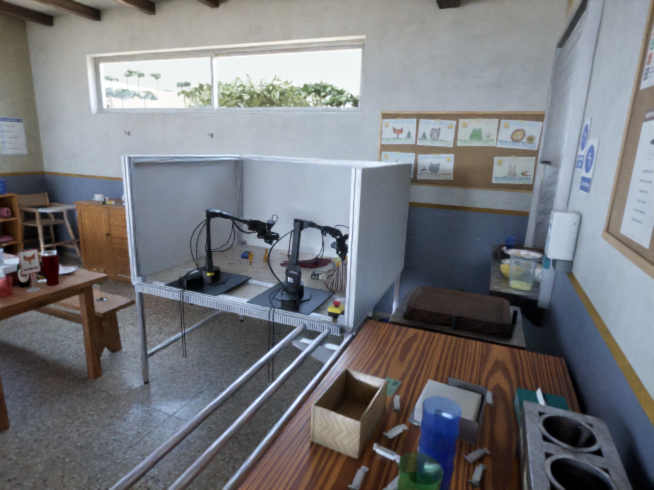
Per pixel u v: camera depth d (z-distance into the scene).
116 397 2.572
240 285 2.538
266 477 0.876
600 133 1.436
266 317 2.161
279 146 3.966
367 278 2.143
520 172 3.187
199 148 4.337
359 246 1.936
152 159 2.532
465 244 3.476
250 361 3.057
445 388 1.154
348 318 2.014
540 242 3.020
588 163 1.546
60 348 3.143
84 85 4.786
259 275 2.746
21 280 2.335
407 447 0.979
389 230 2.479
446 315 1.713
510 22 3.020
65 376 2.778
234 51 4.065
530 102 3.076
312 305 2.191
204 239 3.151
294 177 3.264
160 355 3.096
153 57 4.452
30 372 2.810
